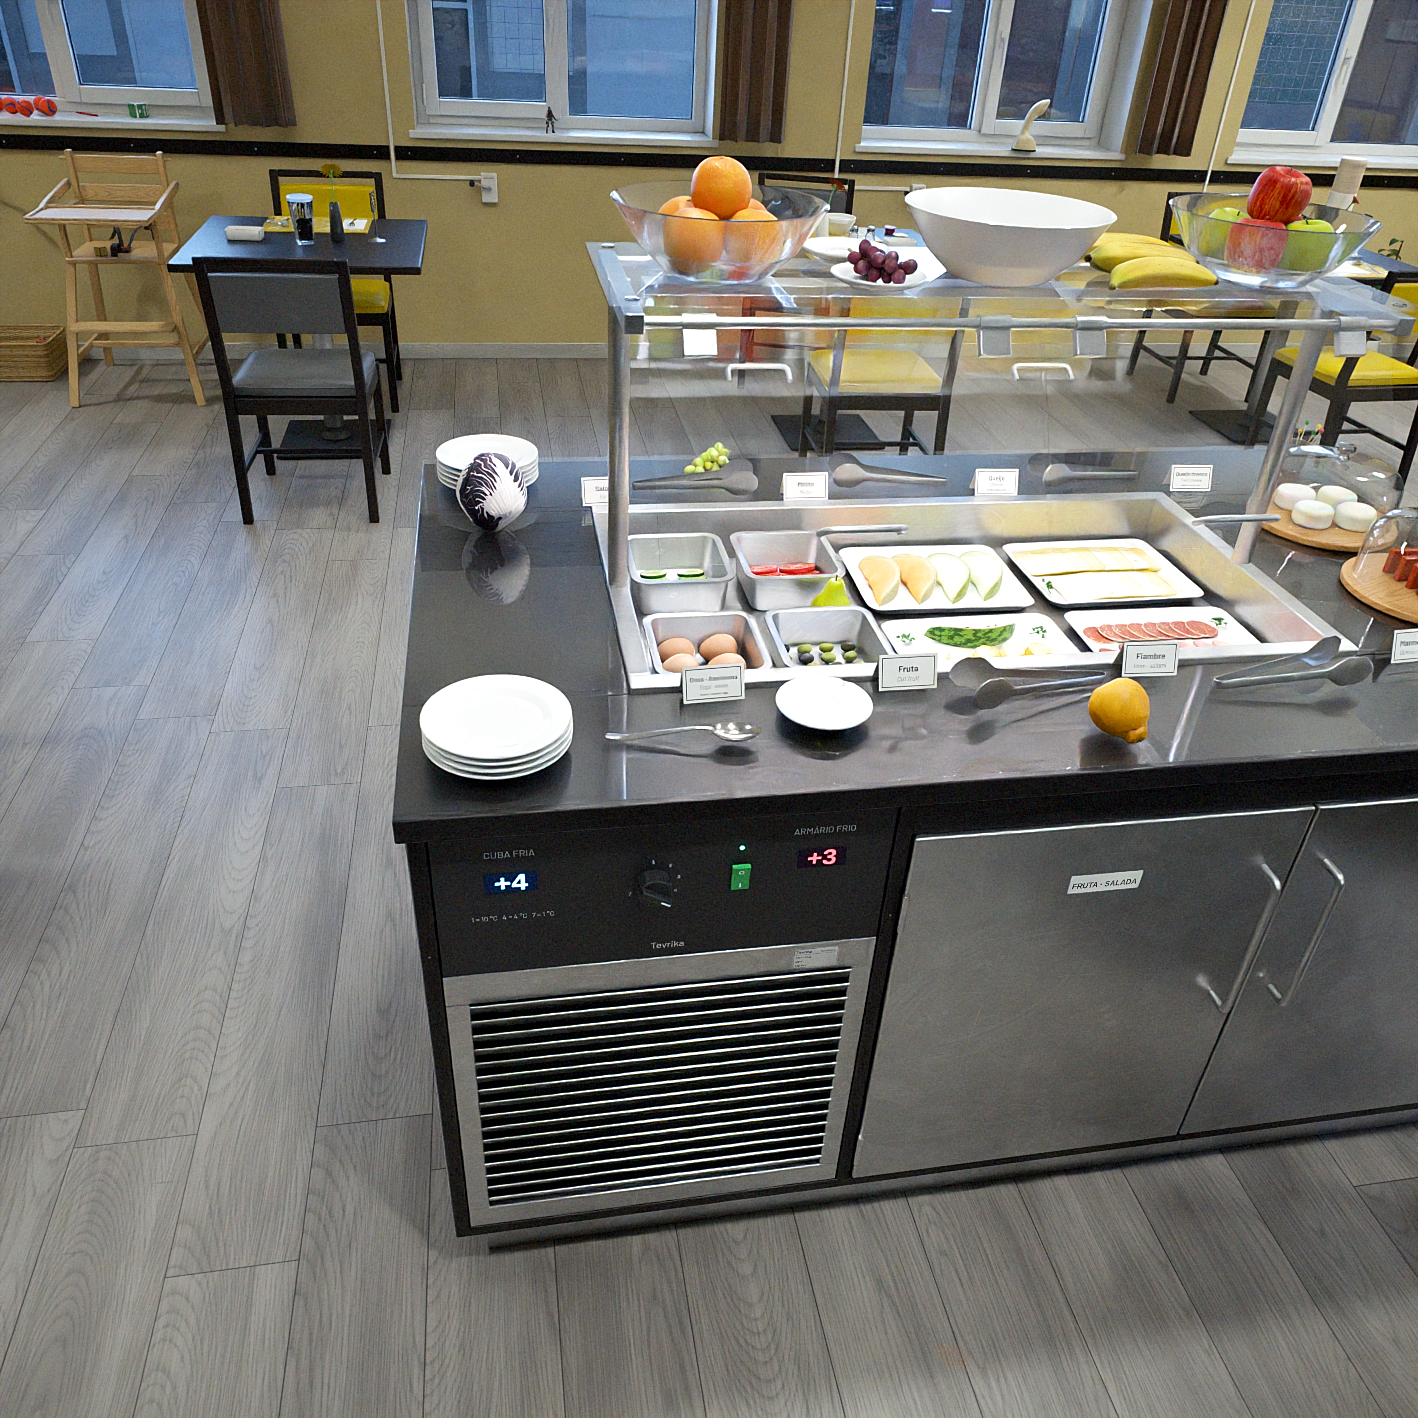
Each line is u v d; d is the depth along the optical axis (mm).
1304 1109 1876
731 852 1355
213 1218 1781
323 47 4730
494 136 5004
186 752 2777
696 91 5266
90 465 4200
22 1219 1764
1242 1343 1700
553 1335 1658
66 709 2902
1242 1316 1734
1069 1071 1702
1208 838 1478
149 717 2891
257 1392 1573
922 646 1744
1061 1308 1730
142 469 4194
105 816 2564
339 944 2276
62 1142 1878
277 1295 1686
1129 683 1380
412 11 4904
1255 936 1543
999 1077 1680
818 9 4975
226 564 3605
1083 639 1762
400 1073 2026
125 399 4795
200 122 4812
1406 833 1542
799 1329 1683
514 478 1744
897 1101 1667
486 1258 1750
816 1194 1841
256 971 2206
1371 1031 1787
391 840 2546
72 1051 2029
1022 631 1800
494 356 5521
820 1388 1615
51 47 4750
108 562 3575
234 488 4094
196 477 4158
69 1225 1759
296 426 4587
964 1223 1839
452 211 5154
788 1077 1700
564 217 5251
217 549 3688
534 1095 1621
